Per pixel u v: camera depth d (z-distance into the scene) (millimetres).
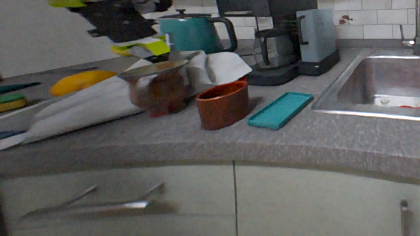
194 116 471
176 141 399
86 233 503
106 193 480
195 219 459
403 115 407
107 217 490
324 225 404
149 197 467
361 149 330
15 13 1204
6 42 1189
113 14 483
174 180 451
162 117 484
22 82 810
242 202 432
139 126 462
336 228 399
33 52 1233
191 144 393
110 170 469
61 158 438
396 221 370
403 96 802
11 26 1197
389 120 399
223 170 428
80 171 479
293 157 358
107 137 443
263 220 430
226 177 429
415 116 402
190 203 454
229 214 442
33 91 721
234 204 437
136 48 503
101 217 492
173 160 443
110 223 491
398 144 337
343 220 393
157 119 479
